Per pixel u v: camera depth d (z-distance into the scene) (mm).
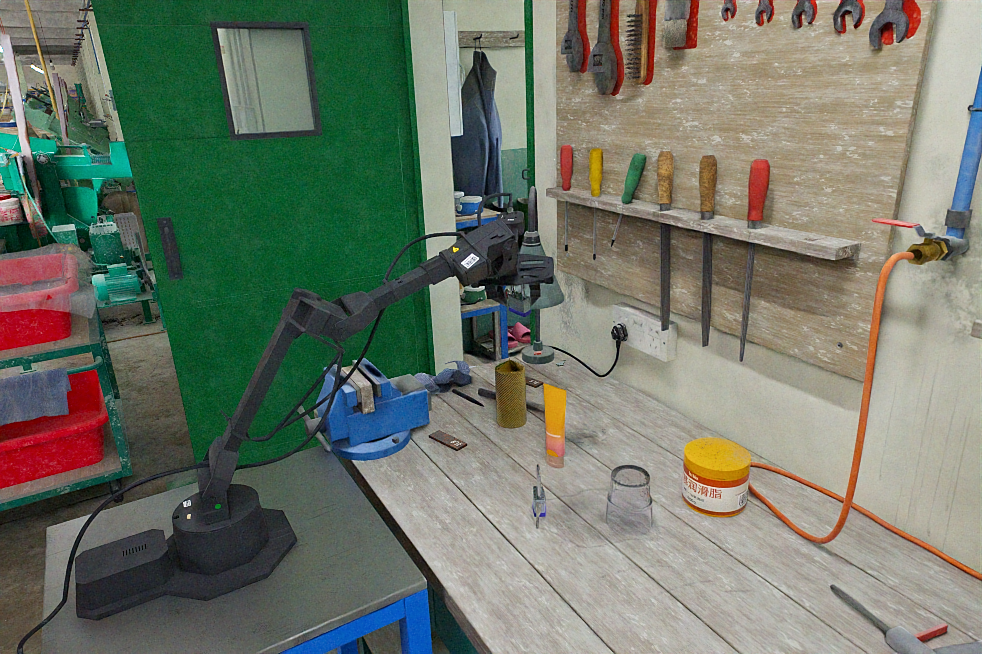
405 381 1484
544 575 1061
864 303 1081
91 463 2653
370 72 2471
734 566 1067
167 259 2379
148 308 4762
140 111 2222
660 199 1350
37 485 2542
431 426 1522
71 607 987
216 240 2430
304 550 1079
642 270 1516
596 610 989
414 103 2622
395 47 2538
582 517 1195
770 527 1153
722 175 1270
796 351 1208
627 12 1398
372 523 1137
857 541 1114
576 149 1633
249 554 1043
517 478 1315
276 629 928
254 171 2412
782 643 926
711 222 1240
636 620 969
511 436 1467
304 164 2473
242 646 904
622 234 1550
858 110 1029
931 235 925
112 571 972
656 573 1057
